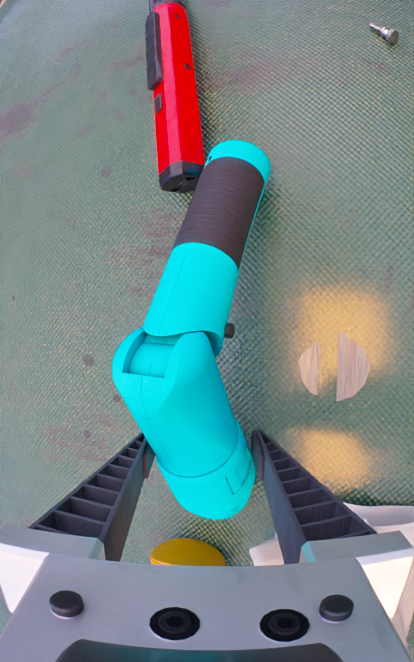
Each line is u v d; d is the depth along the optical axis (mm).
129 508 129
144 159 253
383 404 197
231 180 183
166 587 64
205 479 168
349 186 204
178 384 137
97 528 101
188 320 152
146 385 141
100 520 112
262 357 223
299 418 215
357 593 59
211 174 188
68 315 275
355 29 197
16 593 80
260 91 223
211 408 151
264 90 222
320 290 211
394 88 191
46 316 283
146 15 258
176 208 243
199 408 146
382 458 196
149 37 224
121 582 64
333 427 207
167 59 216
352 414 204
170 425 146
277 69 218
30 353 289
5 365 300
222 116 232
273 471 140
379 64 193
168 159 215
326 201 209
